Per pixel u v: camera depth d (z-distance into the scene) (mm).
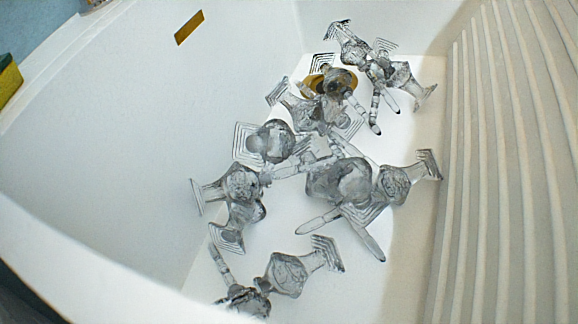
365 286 375
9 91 218
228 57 491
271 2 601
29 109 207
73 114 254
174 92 388
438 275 329
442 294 309
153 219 353
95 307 89
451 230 362
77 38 281
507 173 315
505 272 243
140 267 326
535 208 253
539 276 210
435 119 557
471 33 575
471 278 285
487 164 358
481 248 289
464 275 297
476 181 364
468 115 450
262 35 580
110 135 298
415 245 405
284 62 665
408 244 408
